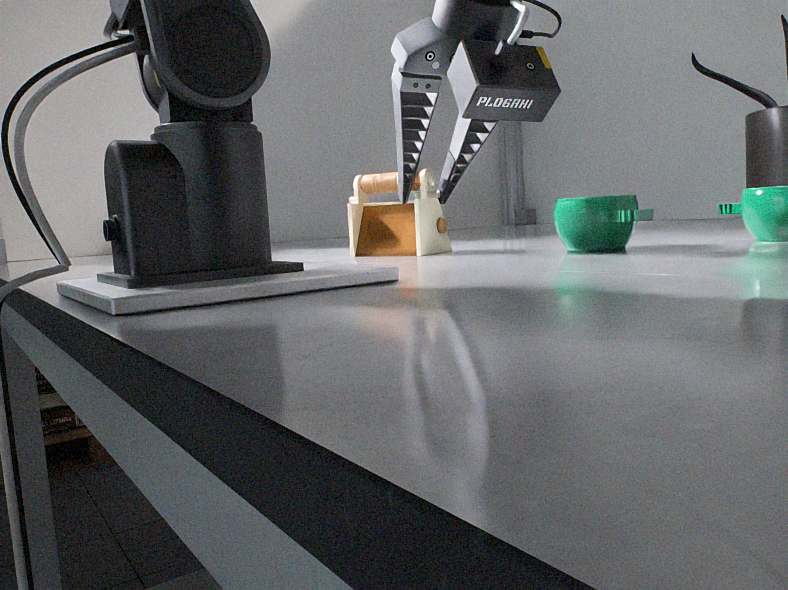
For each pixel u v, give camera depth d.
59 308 0.338
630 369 0.149
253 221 0.377
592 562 0.070
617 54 1.365
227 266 0.368
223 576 0.195
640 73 1.328
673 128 1.283
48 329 0.380
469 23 0.479
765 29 1.126
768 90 1.133
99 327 0.262
